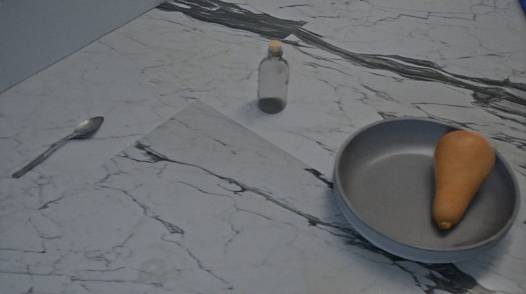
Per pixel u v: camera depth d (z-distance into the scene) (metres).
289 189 0.839
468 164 0.789
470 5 1.144
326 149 0.891
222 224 0.797
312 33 1.071
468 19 1.115
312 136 0.907
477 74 1.014
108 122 0.911
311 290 0.738
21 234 0.776
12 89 0.951
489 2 1.153
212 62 1.010
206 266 0.754
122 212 0.804
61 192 0.822
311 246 0.779
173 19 1.084
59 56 0.996
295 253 0.771
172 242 0.776
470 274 0.760
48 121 0.908
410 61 1.030
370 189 0.830
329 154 0.884
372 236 0.749
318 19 1.099
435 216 0.786
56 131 0.895
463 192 0.782
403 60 1.031
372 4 1.135
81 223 0.790
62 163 0.855
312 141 0.900
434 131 0.878
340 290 0.739
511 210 0.787
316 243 0.782
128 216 0.800
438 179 0.803
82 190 0.825
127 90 0.958
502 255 0.780
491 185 0.834
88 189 0.827
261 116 0.931
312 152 0.886
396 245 0.735
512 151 0.901
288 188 0.840
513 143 0.912
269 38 1.058
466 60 1.037
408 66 1.021
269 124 0.920
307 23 1.090
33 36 0.941
